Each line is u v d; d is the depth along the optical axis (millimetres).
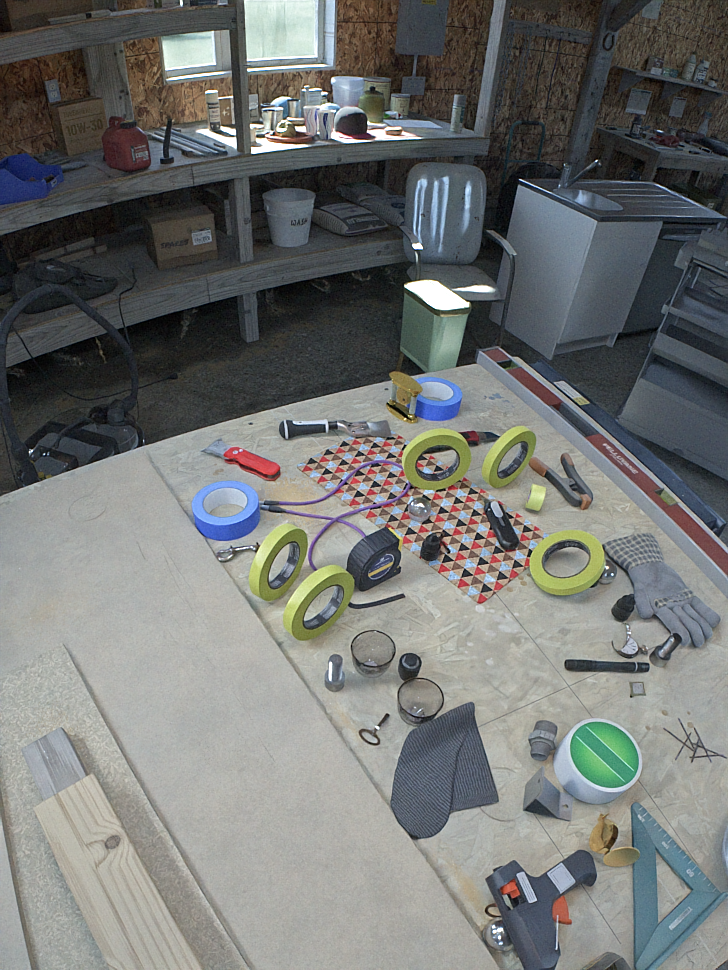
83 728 790
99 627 881
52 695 812
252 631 882
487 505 1011
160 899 638
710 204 3913
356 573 896
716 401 2326
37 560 944
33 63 1898
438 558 970
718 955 688
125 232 2832
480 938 699
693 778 802
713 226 2571
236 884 711
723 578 952
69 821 678
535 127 3305
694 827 768
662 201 2540
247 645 870
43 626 881
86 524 983
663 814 776
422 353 2552
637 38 2834
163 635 875
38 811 683
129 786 753
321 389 2770
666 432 2429
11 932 649
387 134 2329
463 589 940
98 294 2368
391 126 2445
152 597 908
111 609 897
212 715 816
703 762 814
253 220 2761
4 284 2417
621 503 1063
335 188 3113
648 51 2948
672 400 2296
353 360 2912
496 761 807
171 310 2581
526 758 810
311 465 1072
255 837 739
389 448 1102
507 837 758
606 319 2884
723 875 736
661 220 2381
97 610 896
